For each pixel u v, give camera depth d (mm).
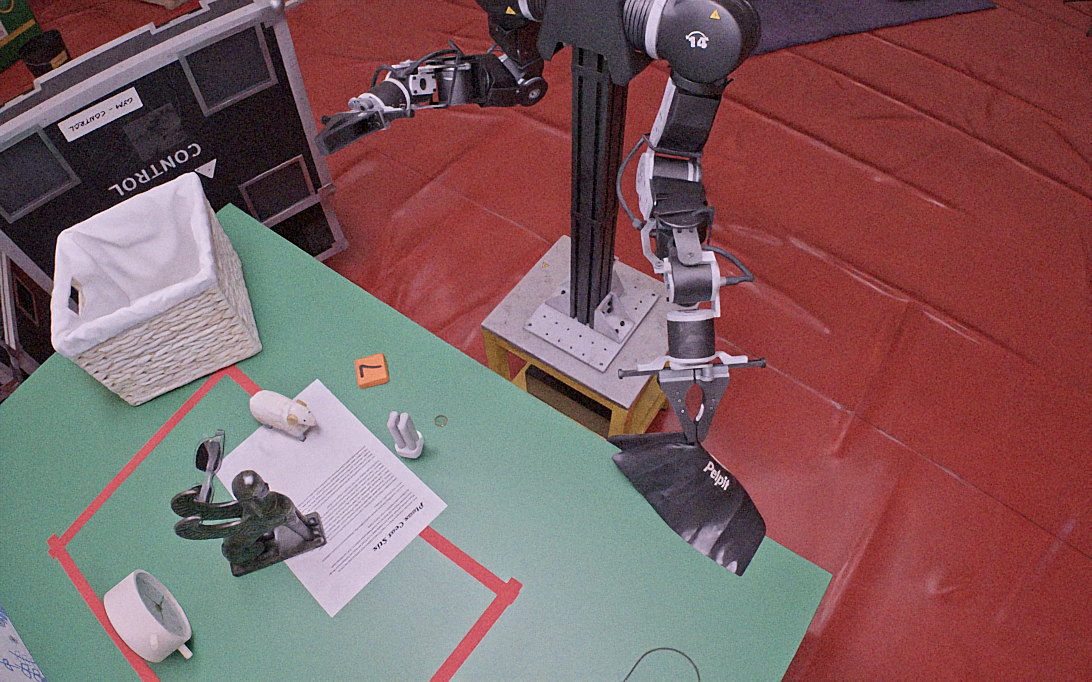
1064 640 1256
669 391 725
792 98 2596
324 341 958
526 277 1387
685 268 690
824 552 1456
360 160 2385
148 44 987
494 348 1363
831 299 1927
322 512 793
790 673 1289
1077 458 1552
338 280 1032
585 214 1039
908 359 1784
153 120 1072
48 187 1017
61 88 925
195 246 984
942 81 2737
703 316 696
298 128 1341
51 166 991
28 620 684
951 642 1293
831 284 1964
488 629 705
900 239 2083
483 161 2352
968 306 1900
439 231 2136
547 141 2415
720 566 742
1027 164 2362
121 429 867
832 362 1787
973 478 1544
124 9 3581
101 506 791
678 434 773
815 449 1625
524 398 892
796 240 2081
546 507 796
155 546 759
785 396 1725
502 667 678
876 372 1761
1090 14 3449
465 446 850
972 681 1231
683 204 749
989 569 1390
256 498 627
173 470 827
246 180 1355
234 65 1115
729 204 2188
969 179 2288
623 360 1254
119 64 957
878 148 2393
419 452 815
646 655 682
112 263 912
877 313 1890
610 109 854
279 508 668
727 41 649
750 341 1839
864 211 2167
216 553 757
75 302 1253
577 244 1126
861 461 1596
